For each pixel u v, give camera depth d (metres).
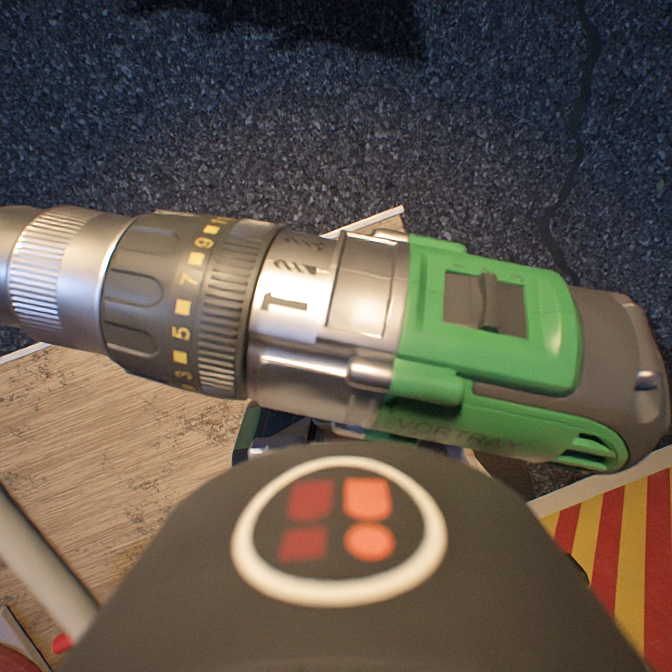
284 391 0.102
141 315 0.096
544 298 0.099
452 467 0.056
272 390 0.102
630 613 0.618
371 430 0.123
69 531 0.440
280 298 0.095
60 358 0.394
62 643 0.452
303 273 0.097
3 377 0.394
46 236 0.103
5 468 0.416
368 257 0.099
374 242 0.105
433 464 0.055
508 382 0.092
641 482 0.817
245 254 0.098
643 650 0.573
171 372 0.103
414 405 0.099
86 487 0.429
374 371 0.090
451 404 0.091
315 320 0.094
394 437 0.123
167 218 0.108
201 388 0.107
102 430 0.416
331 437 0.202
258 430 0.237
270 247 0.102
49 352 0.392
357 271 0.096
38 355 0.392
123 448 0.423
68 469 0.423
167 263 0.096
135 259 0.097
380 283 0.095
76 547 0.445
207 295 0.094
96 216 0.111
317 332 0.091
